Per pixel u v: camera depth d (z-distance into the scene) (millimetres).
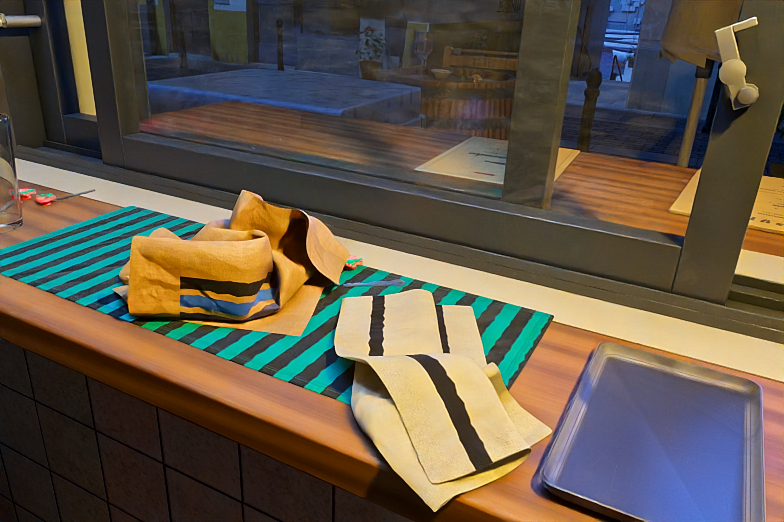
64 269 608
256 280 511
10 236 681
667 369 481
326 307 559
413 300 551
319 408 426
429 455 373
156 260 490
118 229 711
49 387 1024
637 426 417
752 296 572
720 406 442
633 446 398
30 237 681
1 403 1126
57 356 515
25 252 642
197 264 493
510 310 568
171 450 914
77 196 814
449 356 413
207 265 494
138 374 468
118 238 687
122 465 995
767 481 378
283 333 512
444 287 607
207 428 449
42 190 831
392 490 380
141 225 726
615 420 422
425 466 367
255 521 873
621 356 495
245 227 565
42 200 767
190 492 927
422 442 380
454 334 521
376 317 528
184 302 509
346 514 776
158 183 835
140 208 779
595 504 342
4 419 1141
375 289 597
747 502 356
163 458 931
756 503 351
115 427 967
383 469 378
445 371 402
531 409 435
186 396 449
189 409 452
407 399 395
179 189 820
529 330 536
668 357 483
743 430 418
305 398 435
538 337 525
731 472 380
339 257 620
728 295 581
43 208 767
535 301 589
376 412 394
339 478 400
